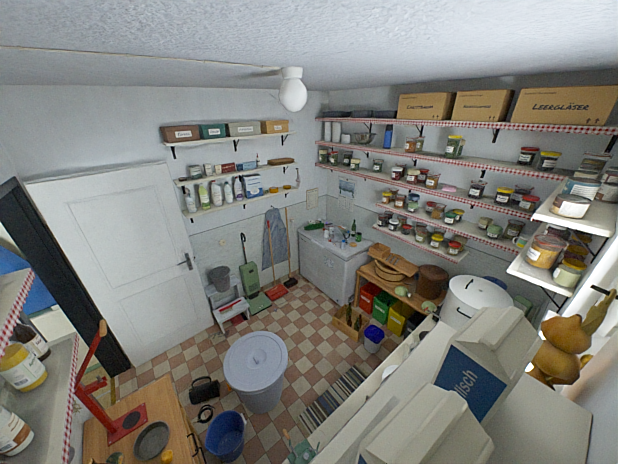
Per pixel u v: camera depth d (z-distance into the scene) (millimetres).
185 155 2166
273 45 756
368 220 3041
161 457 1059
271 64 1078
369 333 2428
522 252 1168
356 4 464
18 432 638
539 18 539
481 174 1911
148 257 2118
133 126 1856
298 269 3750
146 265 2130
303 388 2212
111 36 612
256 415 2019
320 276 3242
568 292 915
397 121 2076
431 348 417
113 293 2030
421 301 2350
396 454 168
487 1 452
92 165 1785
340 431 312
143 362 2441
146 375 2340
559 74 1423
